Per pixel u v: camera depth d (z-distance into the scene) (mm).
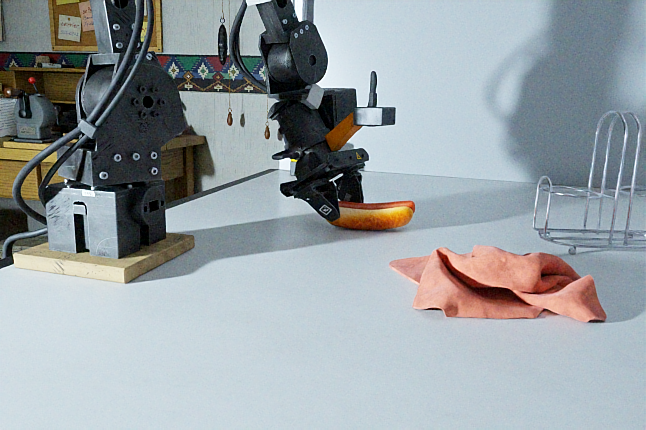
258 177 1131
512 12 1123
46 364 346
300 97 691
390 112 671
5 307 432
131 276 497
